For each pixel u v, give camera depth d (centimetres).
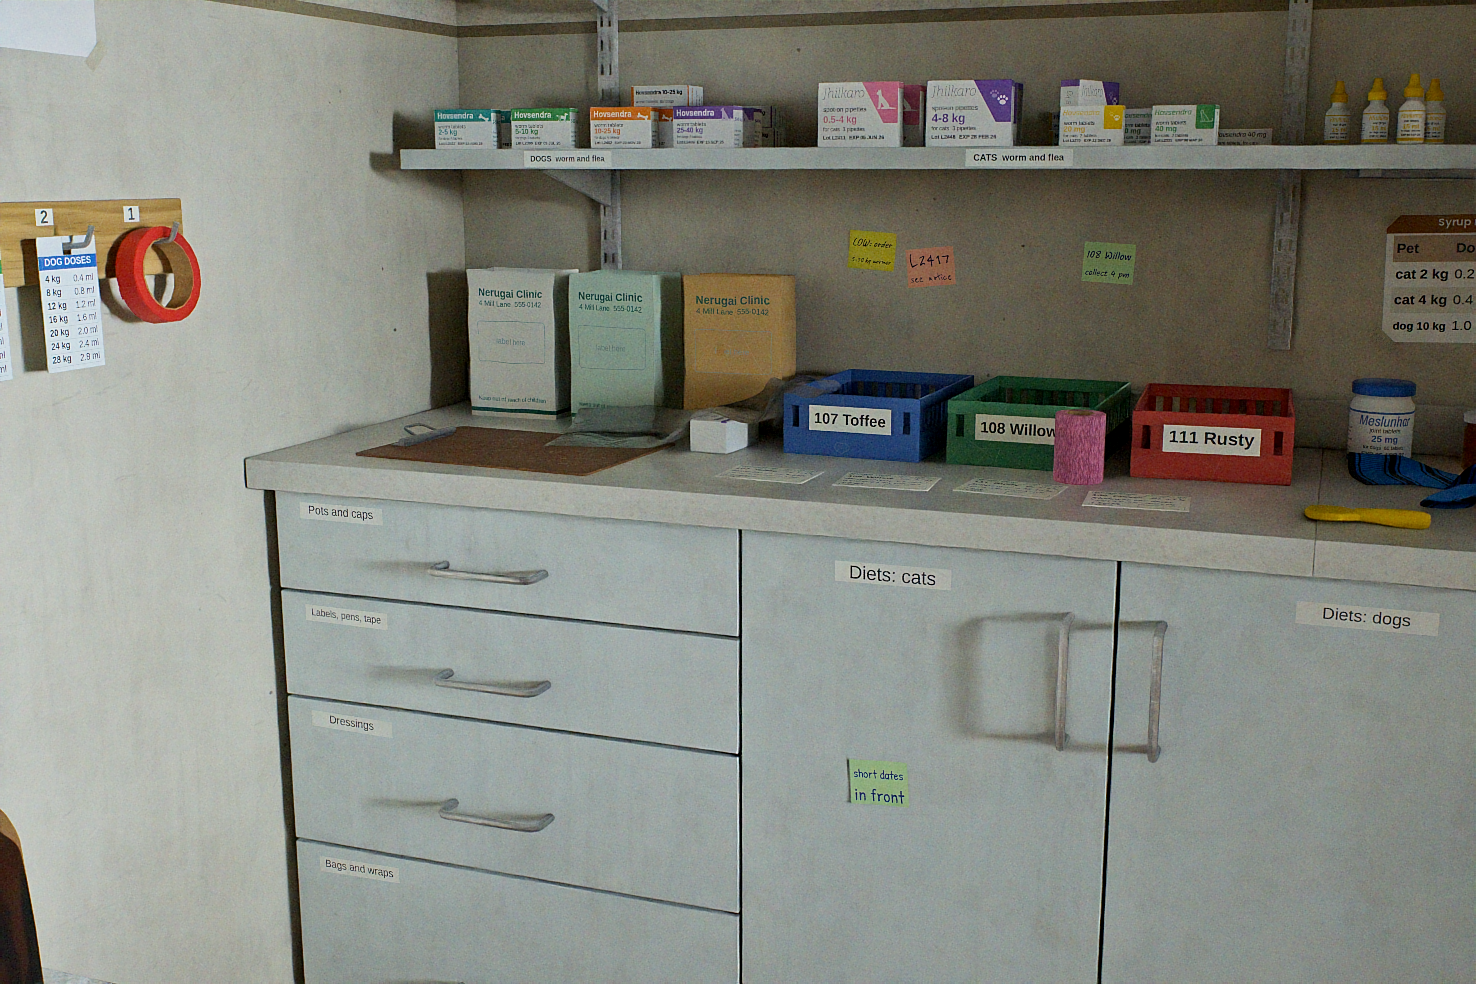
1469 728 146.8
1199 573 152.9
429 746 188.5
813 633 168.3
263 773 194.8
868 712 167.8
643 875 181.4
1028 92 198.7
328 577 189.1
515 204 226.7
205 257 178.3
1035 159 175.1
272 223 189.1
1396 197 186.2
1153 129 177.5
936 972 170.6
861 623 166.2
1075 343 202.5
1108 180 197.3
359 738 192.0
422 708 187.9
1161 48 192.2
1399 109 168.3
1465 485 164.9
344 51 200.2
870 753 168.6
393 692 188.9
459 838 189.5
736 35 210.6
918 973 171.4
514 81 223.2
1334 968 155.4
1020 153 175.5
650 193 219.1
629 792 180.0
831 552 165.9
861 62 205.4
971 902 167.7
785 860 174.6
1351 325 190.5
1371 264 188.5
